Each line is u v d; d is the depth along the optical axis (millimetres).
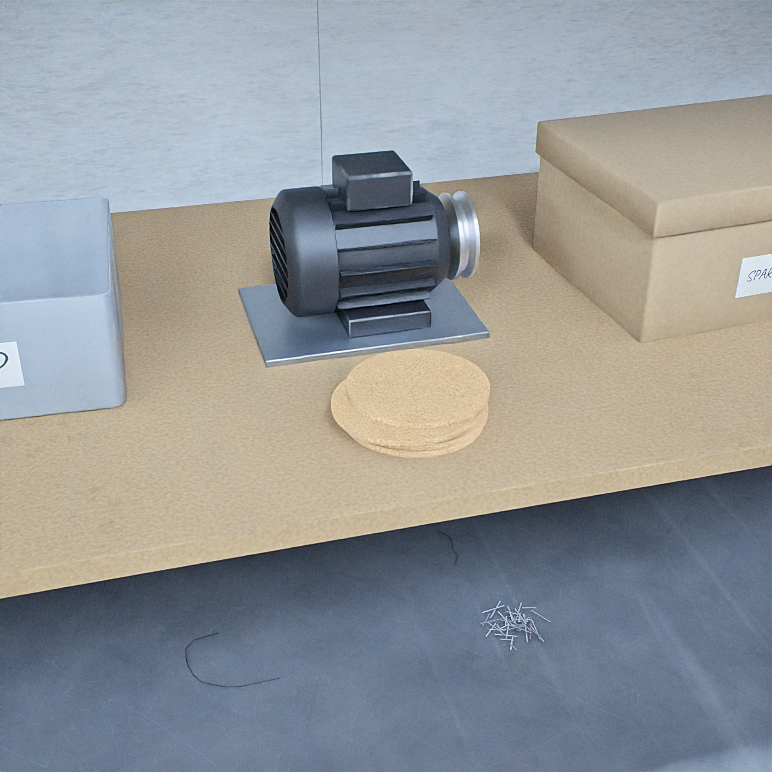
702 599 914
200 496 698
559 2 1202
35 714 805
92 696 820
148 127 1148
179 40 1113
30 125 1115
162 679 834
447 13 1174
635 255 855
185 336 878
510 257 1011
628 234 860
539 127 963
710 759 775
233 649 861
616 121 966
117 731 792
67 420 772
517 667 847
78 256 909
